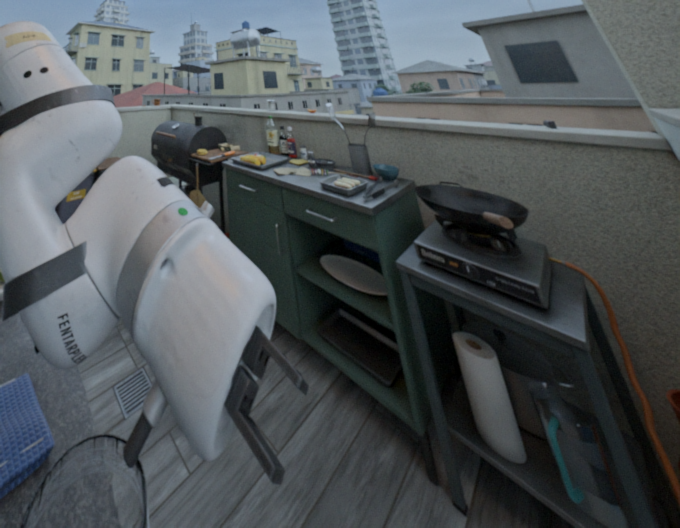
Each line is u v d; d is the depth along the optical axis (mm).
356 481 880
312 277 1280
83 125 235
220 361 128
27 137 219
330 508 825
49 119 231
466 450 949
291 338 1388
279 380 1190
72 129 230
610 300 943
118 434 1014
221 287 150
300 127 2008
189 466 924
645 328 887
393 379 1036
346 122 1735
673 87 919
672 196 889
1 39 282
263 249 1480
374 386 1034
